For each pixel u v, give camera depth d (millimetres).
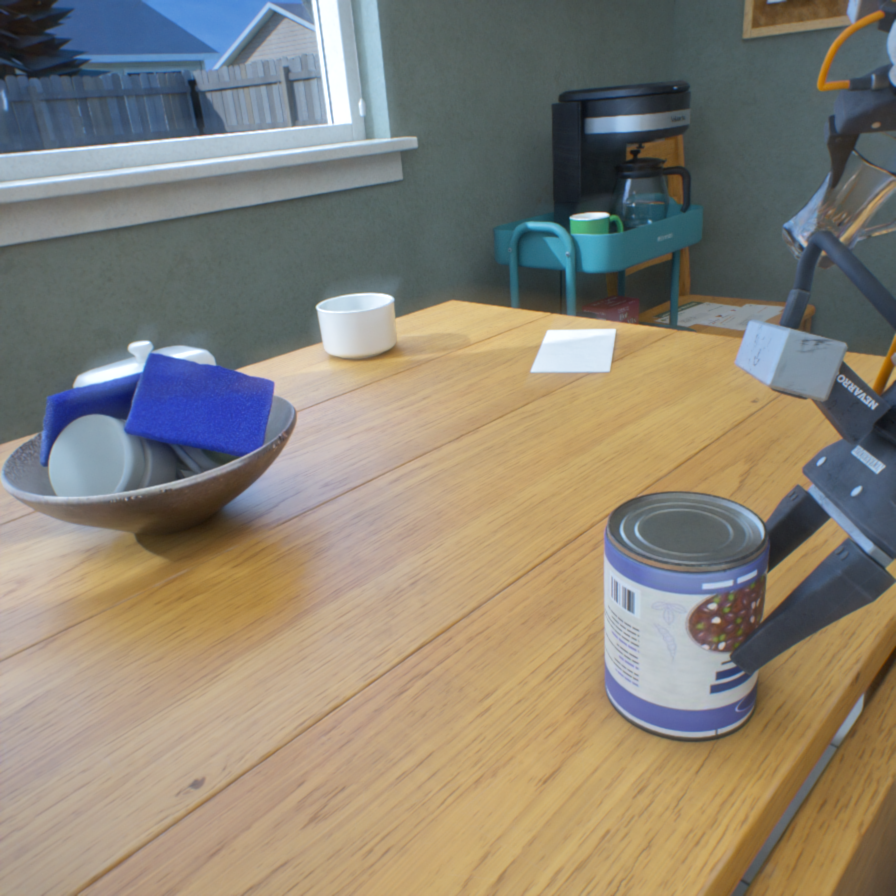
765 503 605
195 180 1353
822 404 363
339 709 435
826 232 365
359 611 518
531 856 343
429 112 1707
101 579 581
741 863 351
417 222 1751
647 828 351
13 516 690
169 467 625
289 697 447
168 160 1398
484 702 431
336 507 656
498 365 967
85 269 1267
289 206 1509
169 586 565
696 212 1797
